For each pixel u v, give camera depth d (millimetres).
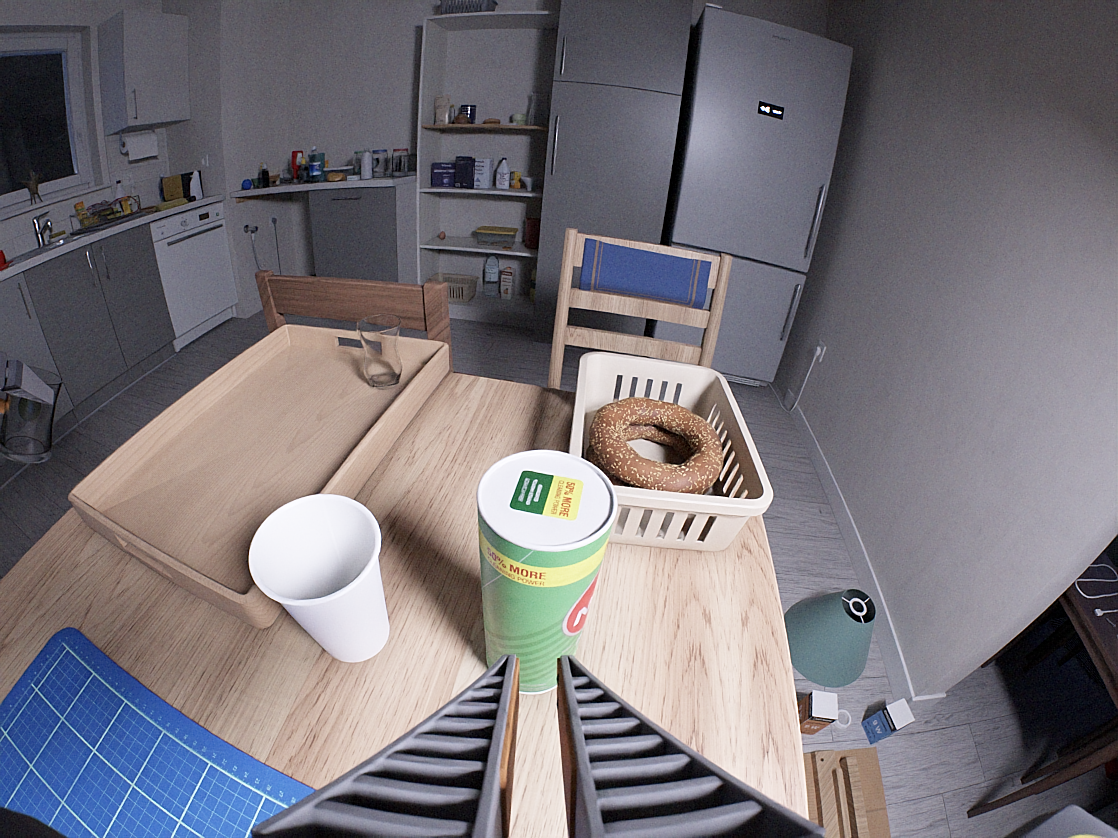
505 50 2014
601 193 1931
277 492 405
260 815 166
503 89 2155
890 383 1267
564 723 82
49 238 1292
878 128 1284
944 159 915
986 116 689
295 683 254
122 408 1622
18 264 934
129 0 1131
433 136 2254
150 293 1774
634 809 51
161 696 209
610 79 1617
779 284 1906
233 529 354
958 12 659
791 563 1306
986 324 801
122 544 291
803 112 1445
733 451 457
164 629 255
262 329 2460
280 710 234
